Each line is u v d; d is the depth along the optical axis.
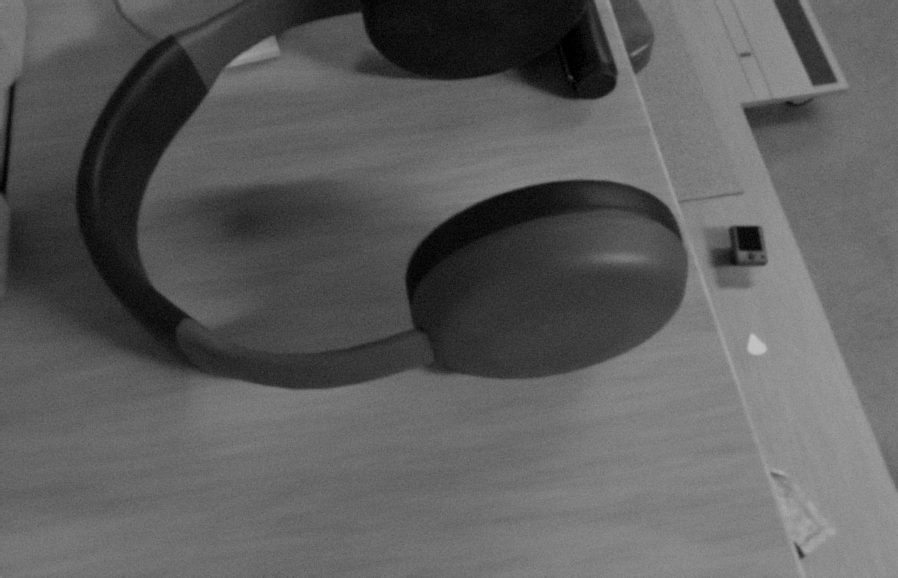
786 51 2.397
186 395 0.326
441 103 0.387
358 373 0.297
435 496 0.307
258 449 0.316
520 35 0.370
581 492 0.306
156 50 0.354
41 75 0.399
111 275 0.309
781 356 1.123
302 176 0.370
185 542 0.301
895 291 2.190
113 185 0.339
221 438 0.318
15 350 0.336
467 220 0.278
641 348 0.331
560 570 0.294
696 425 0.317
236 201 0.365
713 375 0.325
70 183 0.371
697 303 0.339
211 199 0.366
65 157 0.378
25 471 0.314
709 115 1.297
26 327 0.340
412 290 0.294
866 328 2.145
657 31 1.375
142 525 0.304
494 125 0.381
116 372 0.331
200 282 0.348
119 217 0.337
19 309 0.344
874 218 2.289
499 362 0.298
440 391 0.325
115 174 0.341
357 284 0.346
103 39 0.408
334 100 0.389
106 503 0.308
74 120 0.387
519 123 0.381
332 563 0.297
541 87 0.390
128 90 0.347
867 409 2.050
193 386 0.328
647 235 0.275
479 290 0.272
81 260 0.354
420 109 0.386
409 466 0.312
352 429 0.319
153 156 0.364
